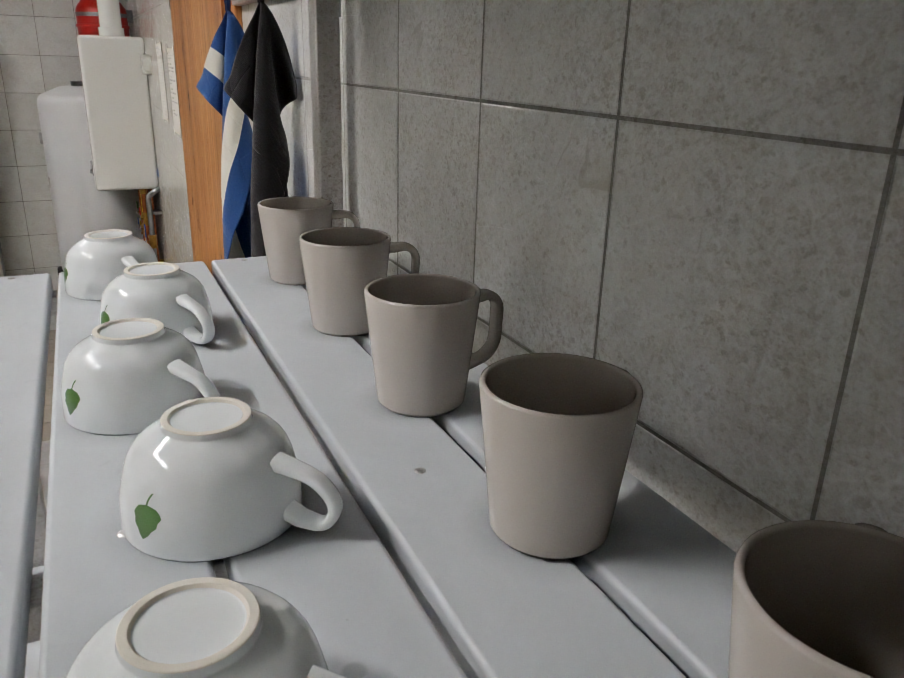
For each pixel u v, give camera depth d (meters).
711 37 0.423
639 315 0.510
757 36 0.395
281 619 0.279
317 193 1.017
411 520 0.433
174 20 2.268
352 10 0.945
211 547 0.390
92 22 3.906
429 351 0.533
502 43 0.628
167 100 3.002
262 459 0.404
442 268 0.794
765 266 0.409
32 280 0.861
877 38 0.336
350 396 0.589
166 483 0.385
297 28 1.181
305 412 0.585
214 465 0.389
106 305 0.673
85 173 4.031
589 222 0.549
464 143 0.713
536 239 0.617
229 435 0.402
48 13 4.155
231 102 1.416
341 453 0.507
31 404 0.561
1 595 0.364
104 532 0.414
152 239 3.874
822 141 0.368
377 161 0.931
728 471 0.453
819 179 0.372
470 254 0.730
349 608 0.362
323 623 0.352
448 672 0.326
